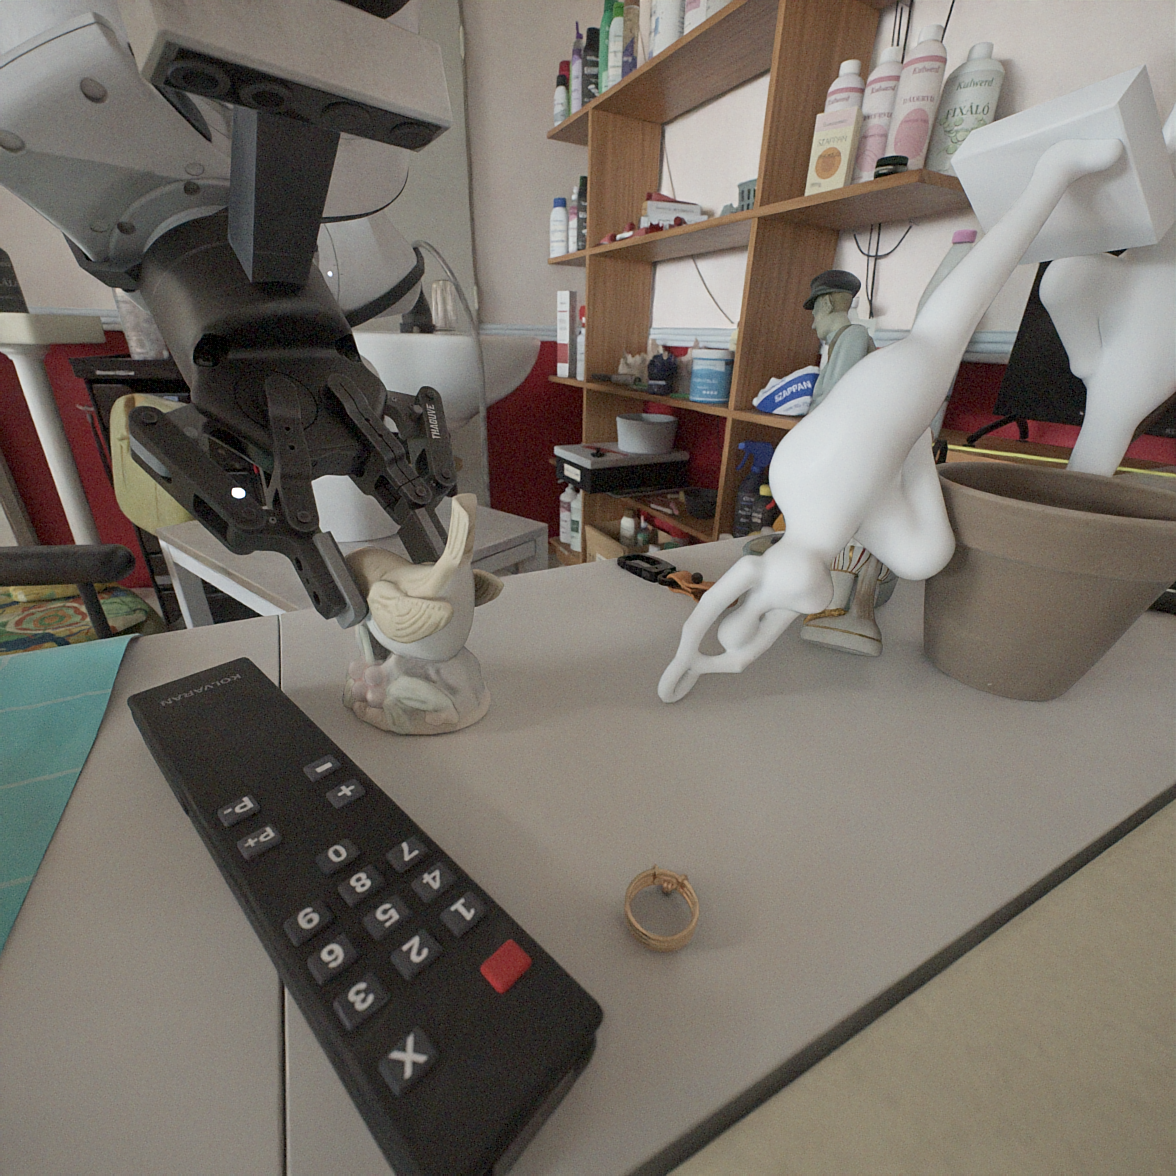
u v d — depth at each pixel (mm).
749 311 1253
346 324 259
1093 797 215
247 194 201
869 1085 112
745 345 1283
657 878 169
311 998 126
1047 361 897
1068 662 252
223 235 226
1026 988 130
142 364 1404
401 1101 109
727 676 285
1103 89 222
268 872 154
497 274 2073
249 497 216
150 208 222
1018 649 255
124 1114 121
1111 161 225
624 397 2067
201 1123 120
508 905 168
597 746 234
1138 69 214
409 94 187
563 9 1854
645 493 1846
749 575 241
